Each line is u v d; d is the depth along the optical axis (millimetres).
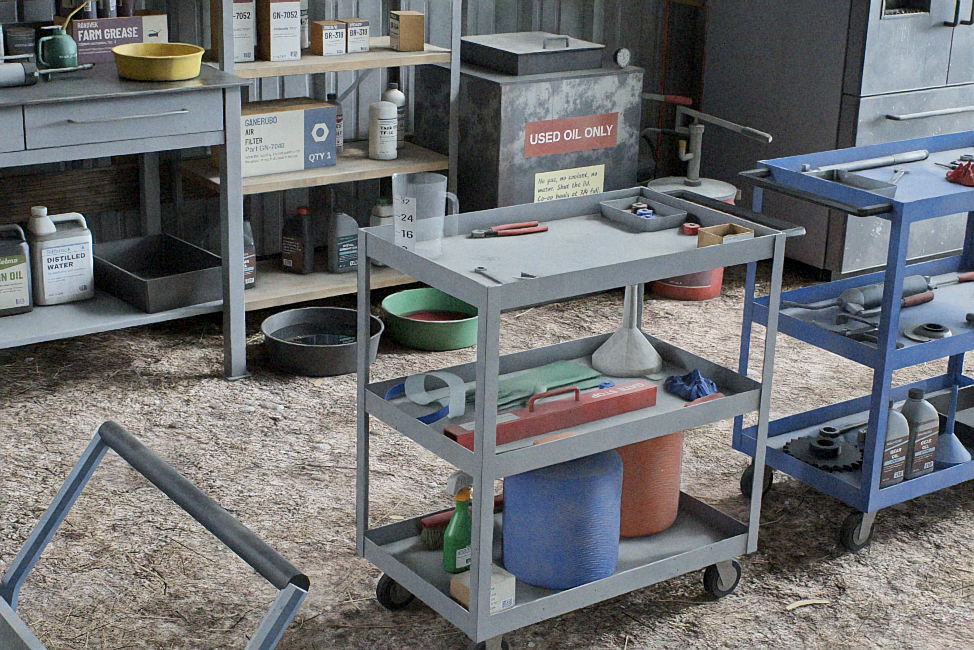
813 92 5835
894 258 3582
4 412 4541
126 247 5062
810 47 5811
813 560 3823
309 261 5400
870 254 5932
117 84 4462
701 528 3666
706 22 6229
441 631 3449
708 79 6271
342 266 5427
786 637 3472
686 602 3606
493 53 5459
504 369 3597
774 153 6045
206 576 3652
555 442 3128
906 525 4023
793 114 5933
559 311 5566
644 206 3613
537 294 2994
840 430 4232
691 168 5681
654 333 5374
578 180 5548
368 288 3323
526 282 2970
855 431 4253
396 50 5299
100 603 3520
